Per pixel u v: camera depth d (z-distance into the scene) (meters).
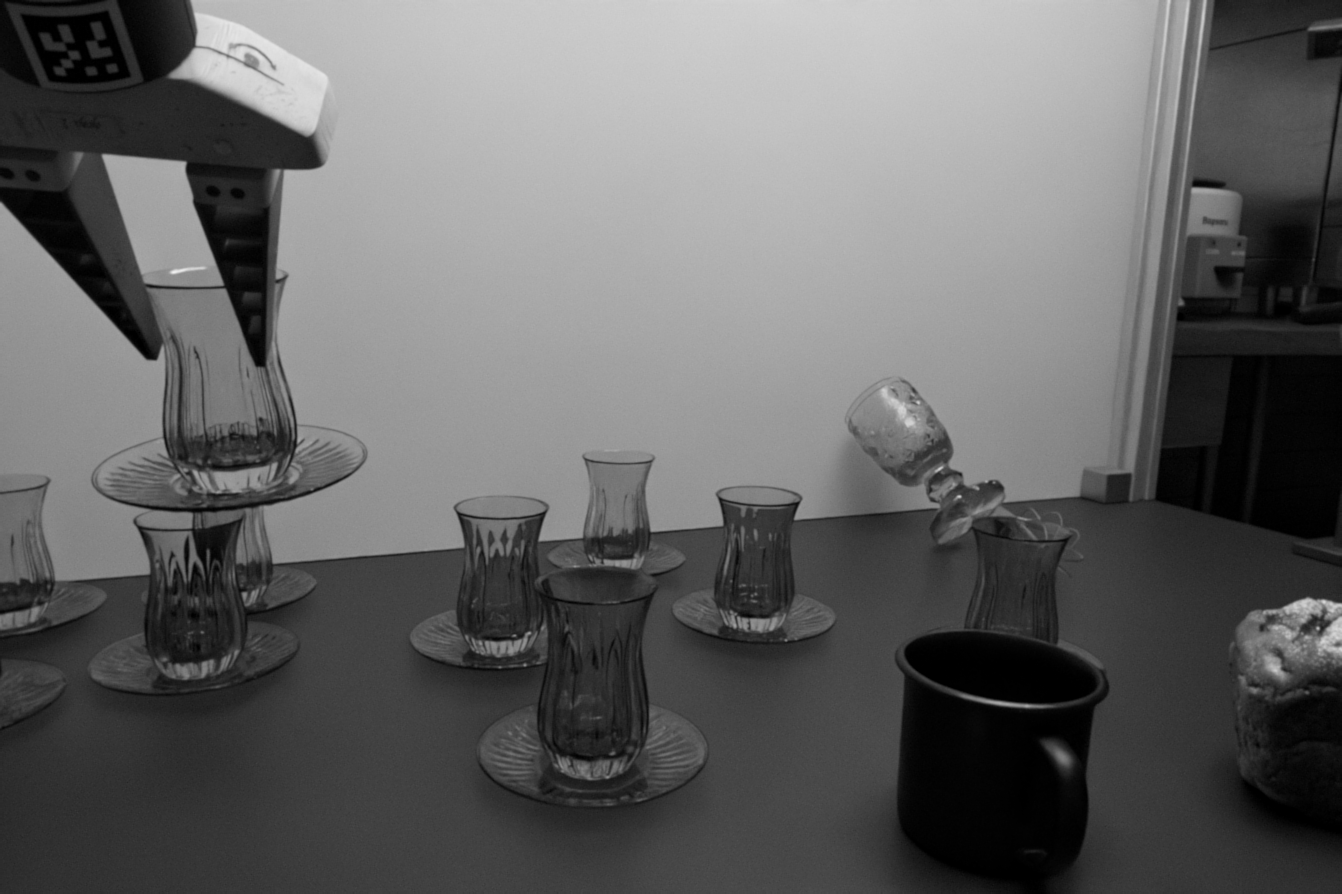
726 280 0.935
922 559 0.889
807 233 0.962
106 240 0.357
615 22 0.850
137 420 0.752
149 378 0.751
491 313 0.849
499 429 0.869
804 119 0.940
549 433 0.889
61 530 0.744
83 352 0.730
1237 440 2.518
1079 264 1.112
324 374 0.802
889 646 0.676
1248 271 1.811
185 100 0.295
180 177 0.736
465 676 0.603
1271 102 1.759
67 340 0.724
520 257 0.851
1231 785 0.501
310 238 0.780
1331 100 1.663
